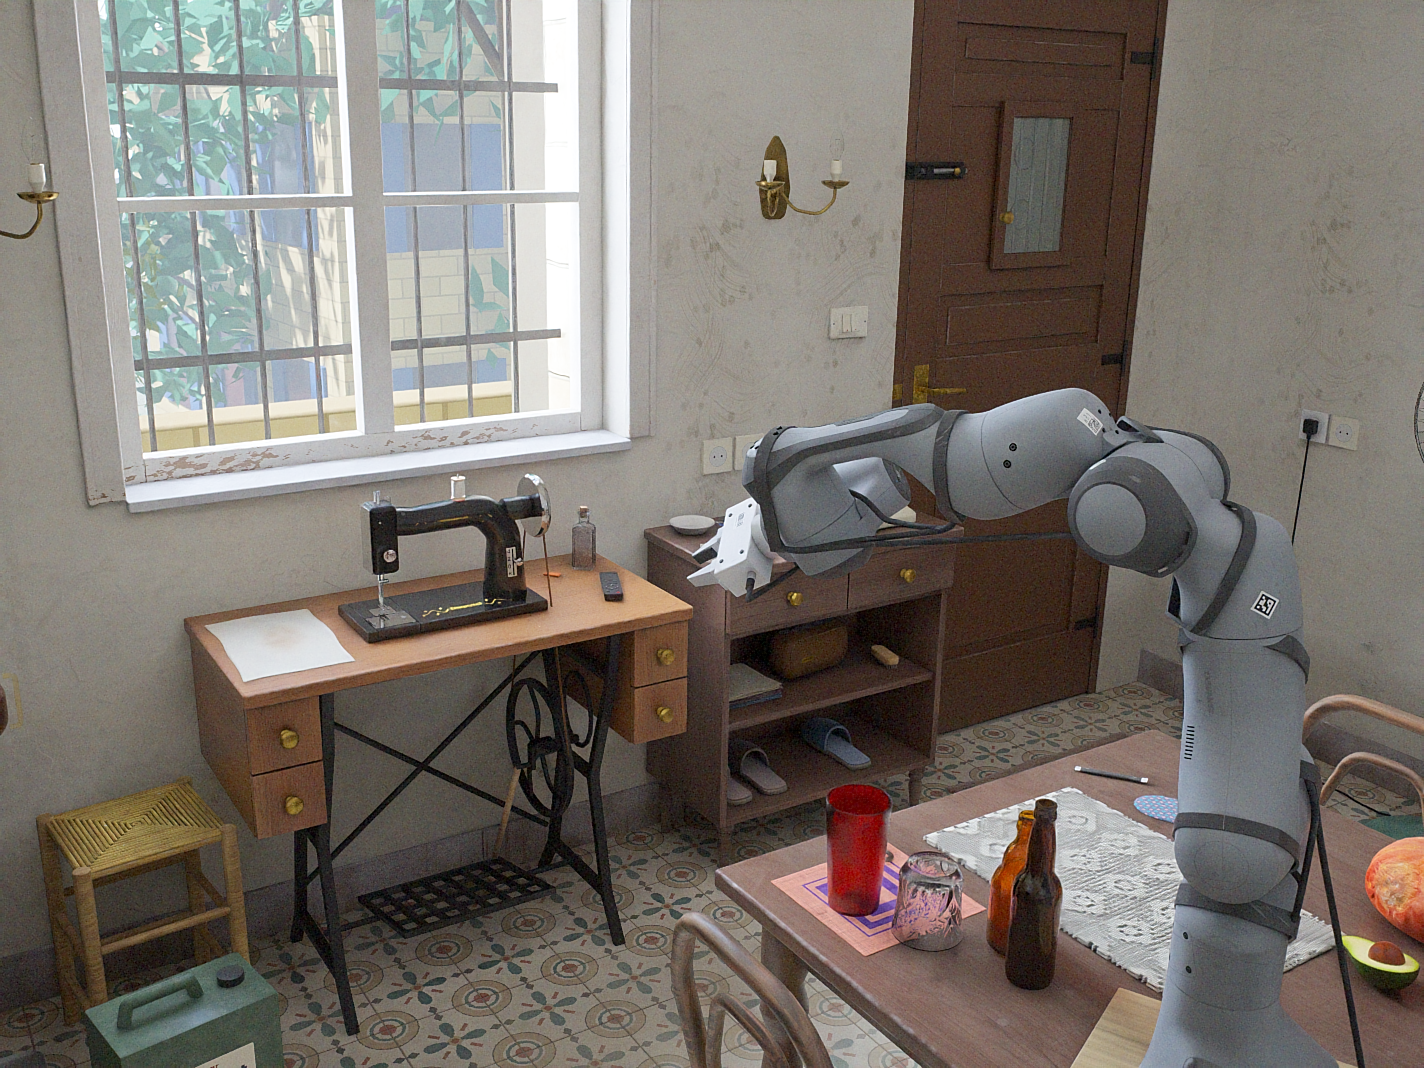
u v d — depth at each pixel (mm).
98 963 2485
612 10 3010
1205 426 4172
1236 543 1270
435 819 3219
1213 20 3941
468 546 3085
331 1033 2733
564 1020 2788
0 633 2598
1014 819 2040
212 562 2783
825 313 3458
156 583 2733
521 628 2741
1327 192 3727
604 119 3106
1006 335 3827
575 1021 2786
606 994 2874
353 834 3009
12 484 2544
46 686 2668
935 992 1645
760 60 3172
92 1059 2298
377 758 3097
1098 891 1859
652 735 2925
